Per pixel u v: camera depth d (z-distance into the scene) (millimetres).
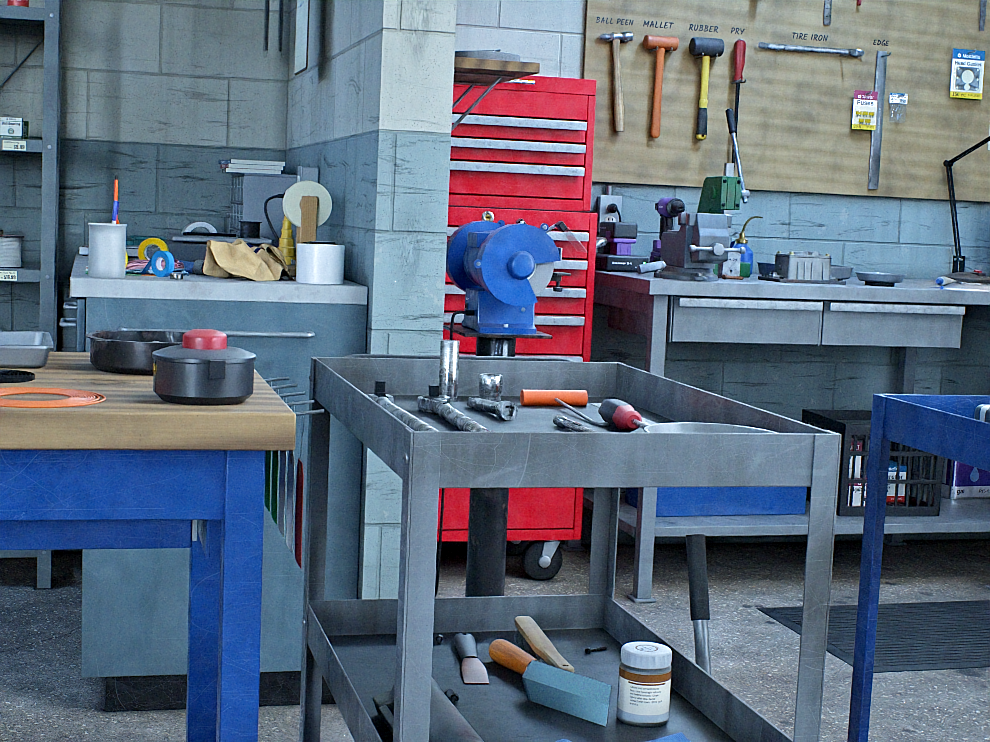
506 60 3183
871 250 5120
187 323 3105
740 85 4917
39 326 4477
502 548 3498
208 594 2138
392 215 3134
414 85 3114
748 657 3784
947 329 4422
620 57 4806
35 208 4436
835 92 5003
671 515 4488
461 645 2087
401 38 3097
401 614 1482
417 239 3153
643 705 1825
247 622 1648
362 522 3222
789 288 4245
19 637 3673
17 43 4371
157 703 3199
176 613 3167
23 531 1642
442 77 3127
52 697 3250
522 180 4312
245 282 3147
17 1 3976
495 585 3496
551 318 4301
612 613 2222
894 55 5040
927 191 5127
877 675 3676
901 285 4547
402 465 1503
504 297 3279
